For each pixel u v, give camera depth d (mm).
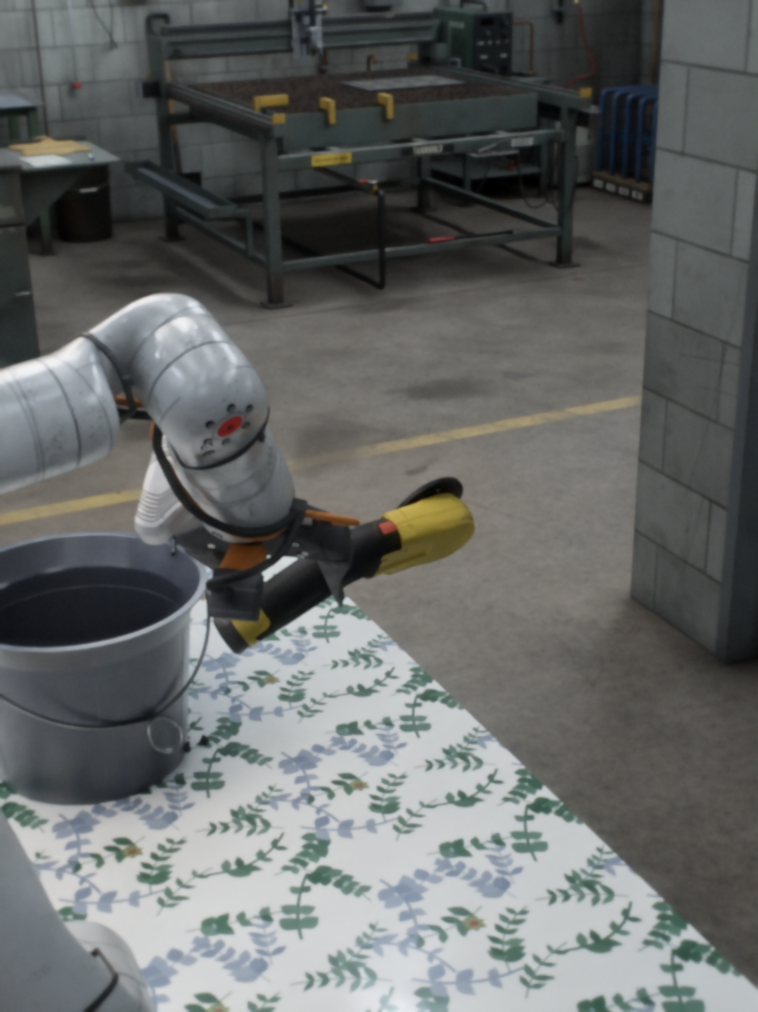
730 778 3155
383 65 8954
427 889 1519
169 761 1716
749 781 3144
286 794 1683
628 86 9142
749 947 2655
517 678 3569
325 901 1504
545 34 9361
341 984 1390
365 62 8896
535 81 8710
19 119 8125
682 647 3699
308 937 1453
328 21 7926
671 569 3759
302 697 1884
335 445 5081
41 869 1561
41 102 7567
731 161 3238
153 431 942
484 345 6155
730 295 3329
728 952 2643
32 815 1653
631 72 9742
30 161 5293
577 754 3253
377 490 4696
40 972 875
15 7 7906
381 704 1864
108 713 1618
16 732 1632
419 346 6158
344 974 1402
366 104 6930
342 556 1094
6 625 1785
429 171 8650
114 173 8466
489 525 4424
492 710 3432
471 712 3426
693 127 3337
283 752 1765
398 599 3975
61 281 7293
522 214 7672
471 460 4927
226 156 8724
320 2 7796
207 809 1658
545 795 1672
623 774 3177
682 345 3533
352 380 5748
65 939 885
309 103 6963
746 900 2777
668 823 3008
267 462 984
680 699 3464
